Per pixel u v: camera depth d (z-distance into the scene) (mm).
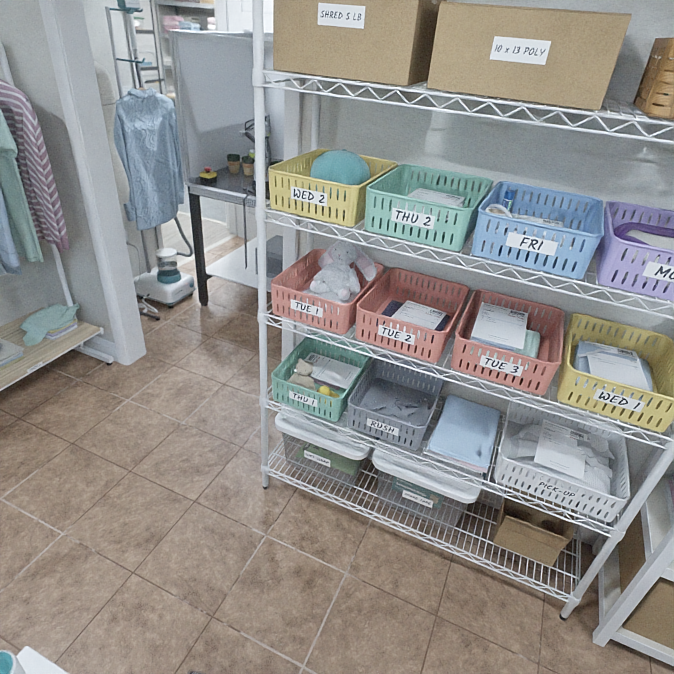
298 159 1422
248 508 1919
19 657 753
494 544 1713
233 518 1876
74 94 1893
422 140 1435
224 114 2921
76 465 2034
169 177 2912
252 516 1890
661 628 1466
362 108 1462
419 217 1168
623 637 1516
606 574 1685
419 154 1458
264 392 1708
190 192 2736
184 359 2704
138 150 2644
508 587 1723
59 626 1509
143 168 2711
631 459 1658
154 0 6961
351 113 1483
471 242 1523
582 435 1561
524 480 1433
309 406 1702
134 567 1684
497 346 1314
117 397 2403
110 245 2270
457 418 1670
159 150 2809
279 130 3252
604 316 1464
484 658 1521
